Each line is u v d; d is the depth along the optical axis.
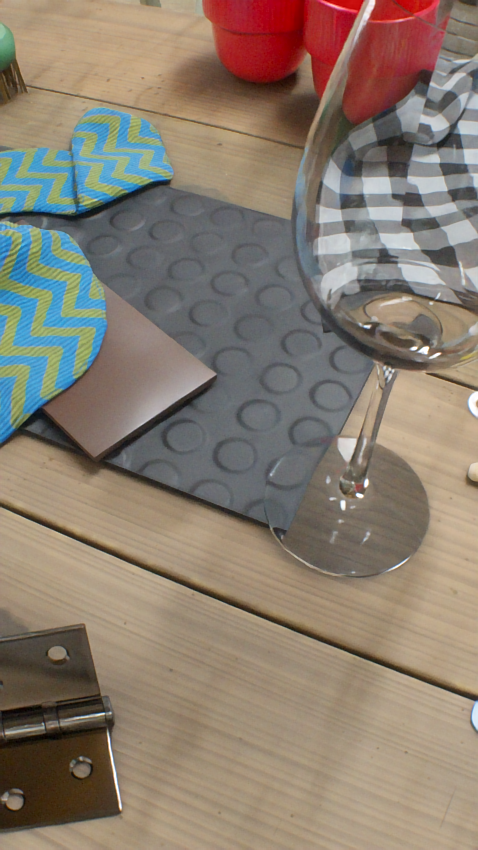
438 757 0.315
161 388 0.413
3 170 0.529
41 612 0.355
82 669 0.316
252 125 0.569
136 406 0.407
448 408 0.418
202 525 0.380
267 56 0.571
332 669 0.339
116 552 0.375
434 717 0.325
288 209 0.512
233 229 0.495
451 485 0.391
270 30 0.549
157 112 0.582
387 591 0.360
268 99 0.590
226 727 0.325
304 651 0.344
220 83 0.604
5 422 0.408
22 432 0.413
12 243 0.434
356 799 0.307
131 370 0.420
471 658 0.340
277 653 0.343
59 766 0.312
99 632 0.350
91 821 0.303
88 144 0.545
